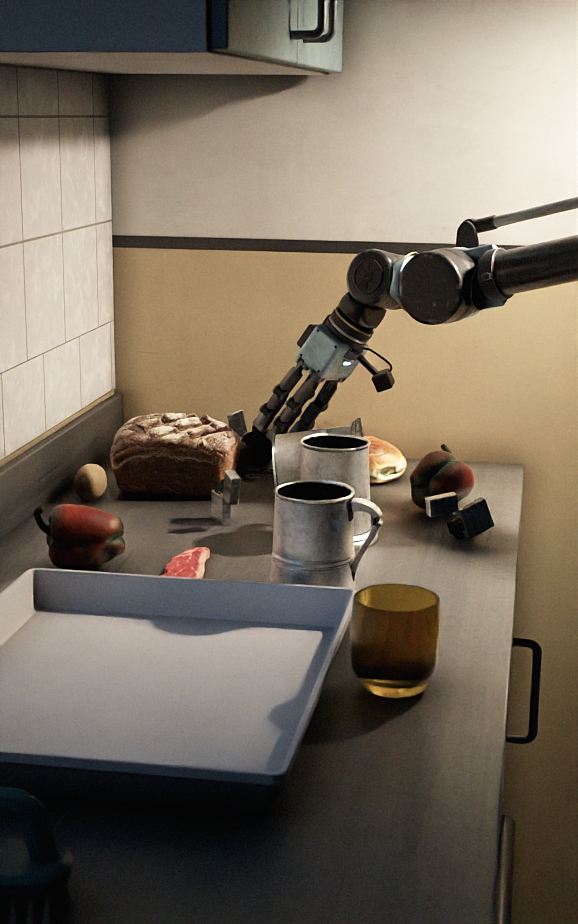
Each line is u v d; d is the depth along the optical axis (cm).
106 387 215.1
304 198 208.0
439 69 200.4
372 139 204.3
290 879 96.0
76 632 139.9
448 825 103.5
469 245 191.7
